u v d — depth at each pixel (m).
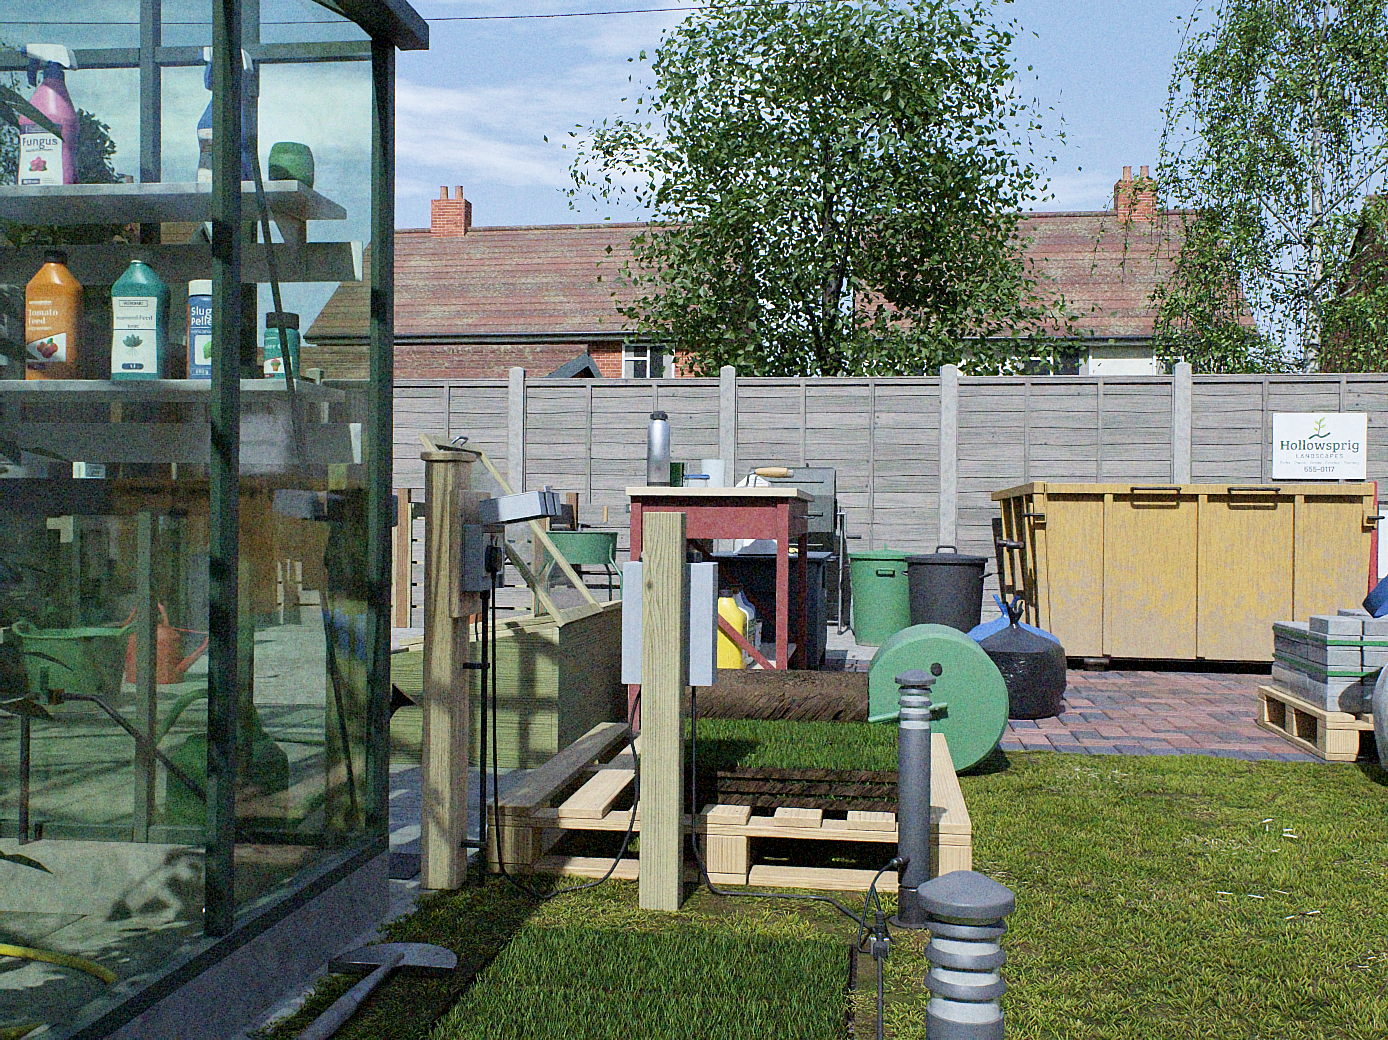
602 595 9.125
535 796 2.980
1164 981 2.246
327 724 2.782
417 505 9.563
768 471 4.847
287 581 9.435
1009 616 5.359
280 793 3.080
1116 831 3.354
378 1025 2.022
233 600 1.971
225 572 1.961
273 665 6.882
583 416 10.311
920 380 9.941
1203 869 2.975
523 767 4.110
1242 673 6.979
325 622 2.398
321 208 2.486
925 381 9.936
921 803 2.539
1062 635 7.006
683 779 2.686
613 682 4.950
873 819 2.787
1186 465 9.656
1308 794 3.837
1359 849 3.198
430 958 2.282
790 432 10.091
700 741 3.184
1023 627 5.785
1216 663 7.471
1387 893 2.821
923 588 7.485
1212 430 9.676
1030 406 9.848
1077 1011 2.118
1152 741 4.760
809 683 3.689
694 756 2.726
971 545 9.906
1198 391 9.686
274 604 9.423
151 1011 1.763
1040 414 9.840
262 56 2.608
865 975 2.269
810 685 3.685
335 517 2.780
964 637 4.151
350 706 2.775
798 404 10.082
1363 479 9.537
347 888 2.403
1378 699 4.041
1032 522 7.056
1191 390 9.677
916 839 2.538
